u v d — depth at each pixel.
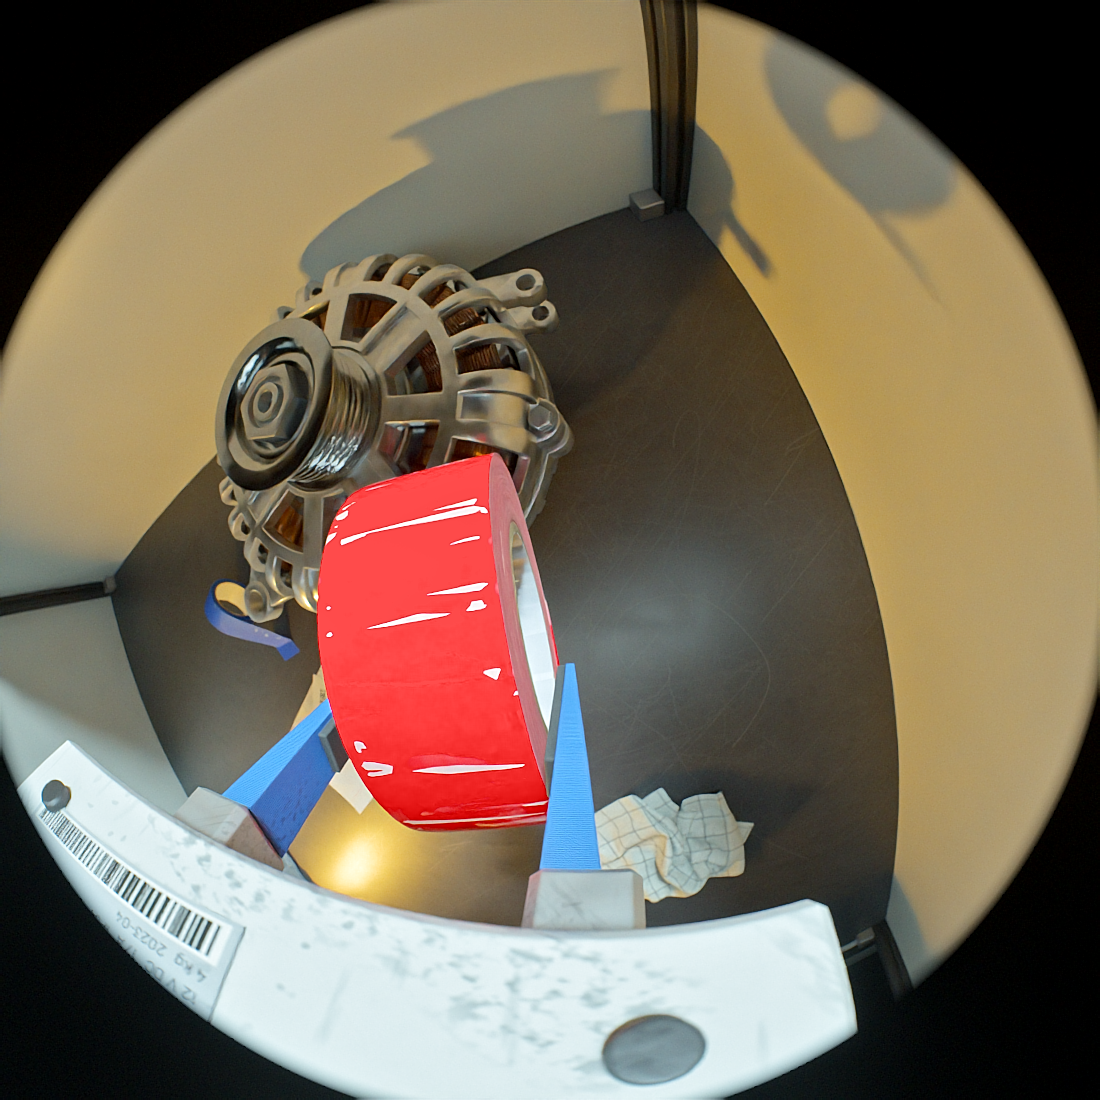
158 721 0.616
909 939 0.240
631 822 0.417
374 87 0.142
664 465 0.402
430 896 0.500
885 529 0.310
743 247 0.318
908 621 0.305
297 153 0.172
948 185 0.065
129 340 0.227
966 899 0.140
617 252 0.392
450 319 0.259
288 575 0.297
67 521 0.358
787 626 0.387
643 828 0.403
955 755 0.228
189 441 0.443
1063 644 0.092
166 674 0.587
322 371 0.194
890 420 0.243
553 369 0.415
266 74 0.081
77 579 0.508
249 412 0.207
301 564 0.264
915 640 0.297
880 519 0.314
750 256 0.317
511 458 0.265
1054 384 0.068
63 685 0.425
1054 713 0.094
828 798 0.383
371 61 0.115
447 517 0.084
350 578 0.080
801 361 0.341
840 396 0.302
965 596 0.205
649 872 0.416
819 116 0.108
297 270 0.298
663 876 0.381
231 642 0.530
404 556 0.081
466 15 0.093
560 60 0.158
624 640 0.421
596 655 0.427
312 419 0.197
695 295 0.380
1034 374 0.081
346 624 0.076
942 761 0.253
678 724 0.415
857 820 0.375
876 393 0.246
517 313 0.320
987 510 0.160
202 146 0.110
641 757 0.425
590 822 0.053
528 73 0.169
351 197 0.246
